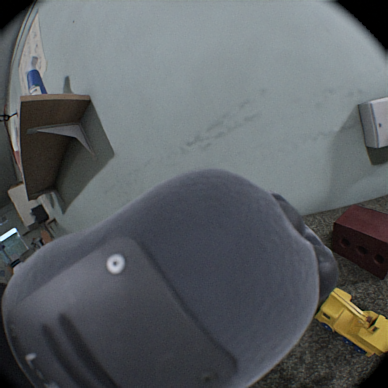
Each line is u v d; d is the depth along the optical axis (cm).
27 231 316.9
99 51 21.9
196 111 22.2
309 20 6.8
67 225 101.6
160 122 25.9
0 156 135.7
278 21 9.3
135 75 22.7
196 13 12.6
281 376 5.6
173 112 23.9
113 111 29.2
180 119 24.0
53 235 206.6
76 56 24.4
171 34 16.1
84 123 35.5
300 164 18.8
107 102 28.6
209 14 12.2
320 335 6.8
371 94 7.9
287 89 14.7
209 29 13.9
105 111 30.1
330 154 15.8
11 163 174.2
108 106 29.0
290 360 6.5
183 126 24.5
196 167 27.5
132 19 15.7
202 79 19.0
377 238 6.6
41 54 27.9
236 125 20.6
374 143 9.8
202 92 20.1
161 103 23.9
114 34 18.5
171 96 22.4
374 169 12.4
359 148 12.8
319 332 7.1
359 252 9.1
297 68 12.4
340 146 14.5
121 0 12.7
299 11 6.5
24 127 21.8
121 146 33.4
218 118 21.3
